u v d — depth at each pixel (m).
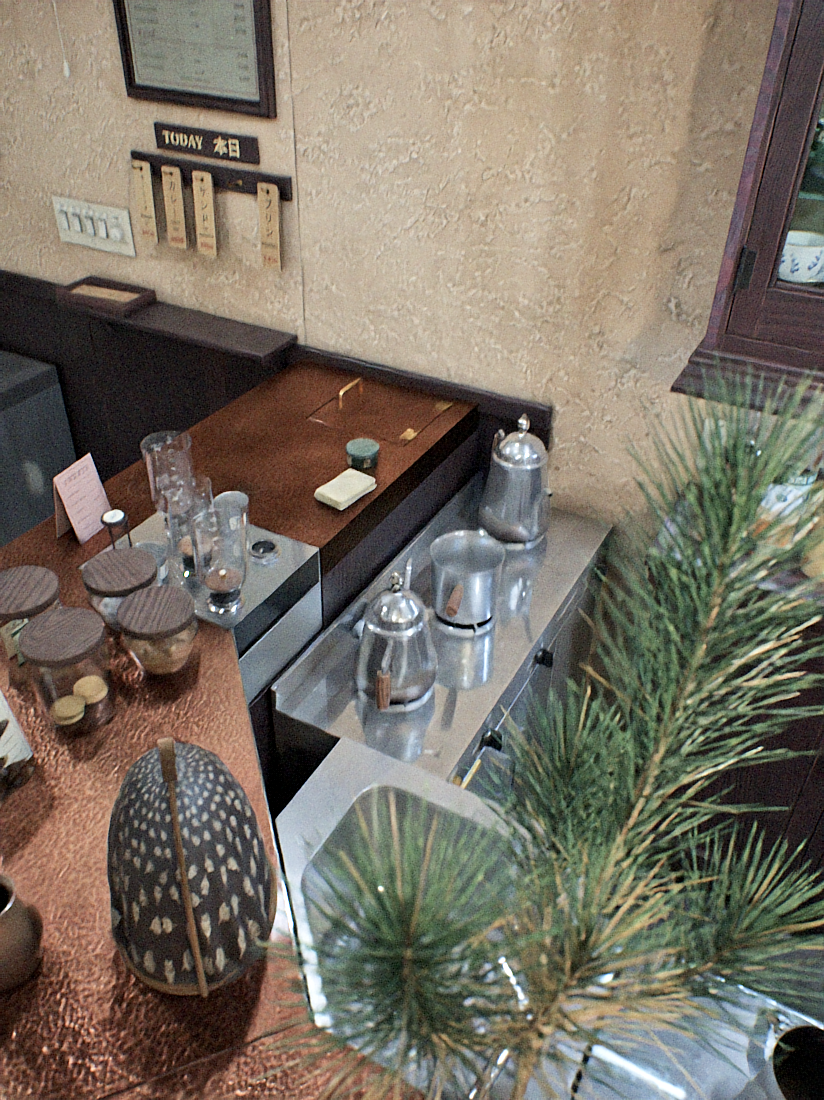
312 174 2.071
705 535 0.503
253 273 2.288
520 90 1.760
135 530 1.696
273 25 1.930
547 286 1.934
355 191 2.036
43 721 1.307
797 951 2.152
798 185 1.374
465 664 1.756
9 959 0.958
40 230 2.571
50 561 1.614
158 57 2.088
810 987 2.083
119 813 0.959
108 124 2.269
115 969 1.012
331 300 2.219
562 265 1.895
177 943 0.962
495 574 1.771
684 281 1.794
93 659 1.413
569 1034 0.488
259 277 2.285
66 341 2.748
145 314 2.407
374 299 2.158
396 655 1.592
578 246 1.859
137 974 1.001
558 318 1.960
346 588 1.808
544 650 1.826
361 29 1.849
